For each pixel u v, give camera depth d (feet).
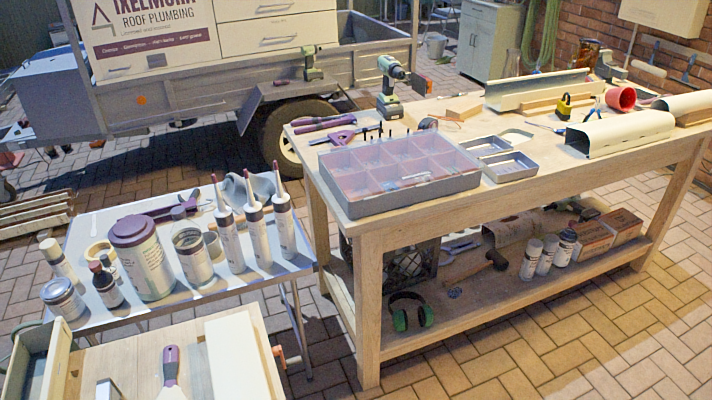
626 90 5.352
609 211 7.102
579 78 5.948
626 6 9.115
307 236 7.925
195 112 8.489
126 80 7.555
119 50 7.195
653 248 6.438
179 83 8.039
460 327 5.423
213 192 5.071
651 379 5.143
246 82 8.546
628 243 6.385
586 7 10.698
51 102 7.906
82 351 2.802
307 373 5.303
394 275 5.948
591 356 5.528
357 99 13.581
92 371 2.669
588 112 5.381
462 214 4.150
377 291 4.224
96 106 7.570
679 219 7.969
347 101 13.465
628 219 6.327
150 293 3.555
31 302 6.600
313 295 6.702
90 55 7.042
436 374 5.462
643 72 9.646
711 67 7.991
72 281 3.760
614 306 6.232
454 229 4.234
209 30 7.619
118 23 6.940
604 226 6.315
